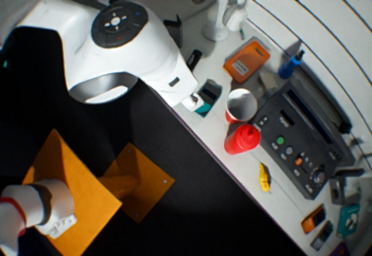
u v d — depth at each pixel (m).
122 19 0.197
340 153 0.423
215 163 1.439
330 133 0.422
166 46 0.259
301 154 0.492
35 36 1.821
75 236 0.481
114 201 0.508
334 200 0.480
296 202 0.509
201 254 1.280
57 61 1.696
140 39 0.205
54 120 1.553
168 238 1.319
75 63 0.236
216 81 0.601
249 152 0.551
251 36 0.637
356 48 0.330
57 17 0.216
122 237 1.323
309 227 0.472
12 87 1.462
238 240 1.296
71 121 1.544
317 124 0.454
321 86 0.550
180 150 1.468
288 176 0.517
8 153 0.940
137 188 1.393
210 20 0.656
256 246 1.274
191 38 0.639
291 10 0.444
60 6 0.201
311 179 0.474
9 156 0.935
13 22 0.124
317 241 0.456
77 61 0.233
